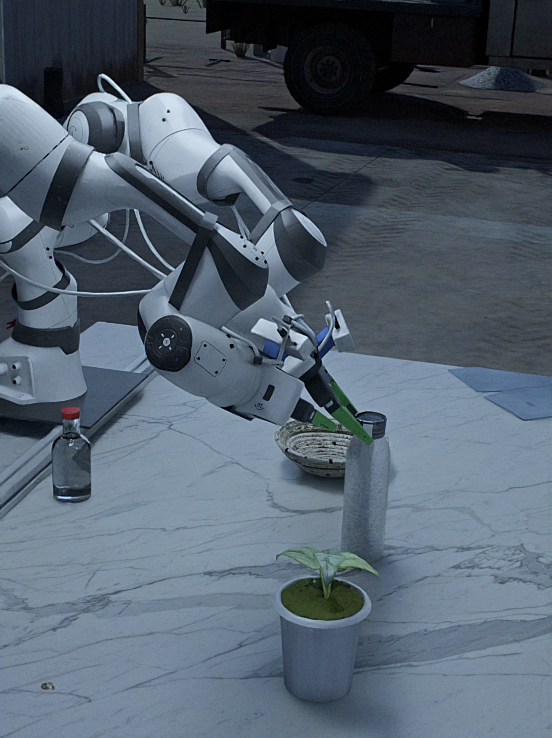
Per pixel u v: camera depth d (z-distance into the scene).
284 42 11.401
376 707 1.613
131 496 2.155
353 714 1.597
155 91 12.057
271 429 2.453
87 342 2.890
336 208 7.658
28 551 1.961
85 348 2.851
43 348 2.393
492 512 2.150
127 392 2.479
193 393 1.604
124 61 12.271
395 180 8.515
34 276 2.338
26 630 1.751
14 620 1.773
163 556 1.963
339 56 10.915
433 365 2.833
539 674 1.697
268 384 1.639
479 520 2.120
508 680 1.681
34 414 2.356
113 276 6.101
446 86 13.213
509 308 5.856
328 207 7.675
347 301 5.862
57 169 1.560
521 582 1.929
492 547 2.032
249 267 1.602
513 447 2.416
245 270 1.599
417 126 10.641
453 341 5.376
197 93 12.039
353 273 6.314
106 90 11.975
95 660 1.688
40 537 2.005
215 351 1.569
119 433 2.406
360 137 10.027
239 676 1.666
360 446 1.910
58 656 1.694
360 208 7.683
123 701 1.605
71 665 1.675
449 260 6.619
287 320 1.785
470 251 6.811
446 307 5.833
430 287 6.132
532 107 12.015
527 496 2.215
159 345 1.564
